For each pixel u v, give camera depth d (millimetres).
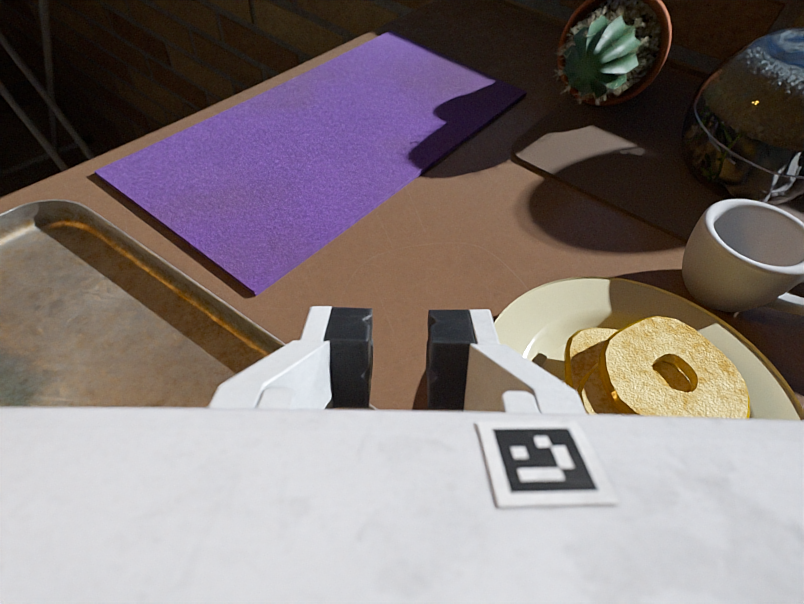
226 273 334
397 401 286
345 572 54
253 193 379
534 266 358
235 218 361
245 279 328
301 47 920
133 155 396
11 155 1749
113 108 1606
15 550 56
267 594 52
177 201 368
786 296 326
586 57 390
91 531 58
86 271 325
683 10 538
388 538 58
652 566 56
